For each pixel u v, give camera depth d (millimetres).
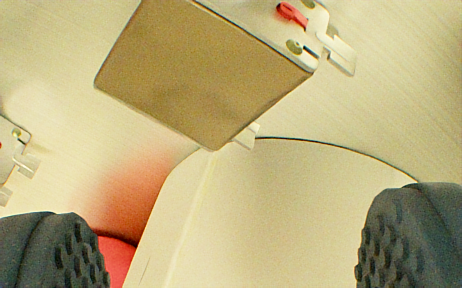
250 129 160
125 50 117
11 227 56
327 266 154
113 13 140
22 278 51
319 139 173
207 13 100
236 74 116
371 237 72
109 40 152
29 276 51
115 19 142
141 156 214
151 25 107
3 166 207
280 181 169
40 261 52
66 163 235
